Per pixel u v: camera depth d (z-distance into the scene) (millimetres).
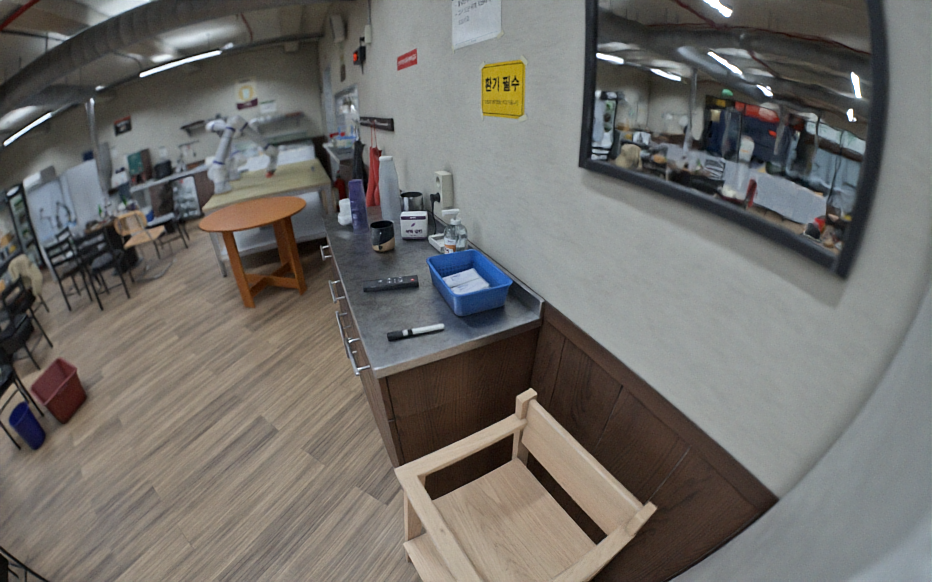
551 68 628
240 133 5155
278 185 3136
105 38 1098
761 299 365
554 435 714
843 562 59
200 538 941
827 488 163
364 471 1381
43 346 1750
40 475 760
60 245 2079
